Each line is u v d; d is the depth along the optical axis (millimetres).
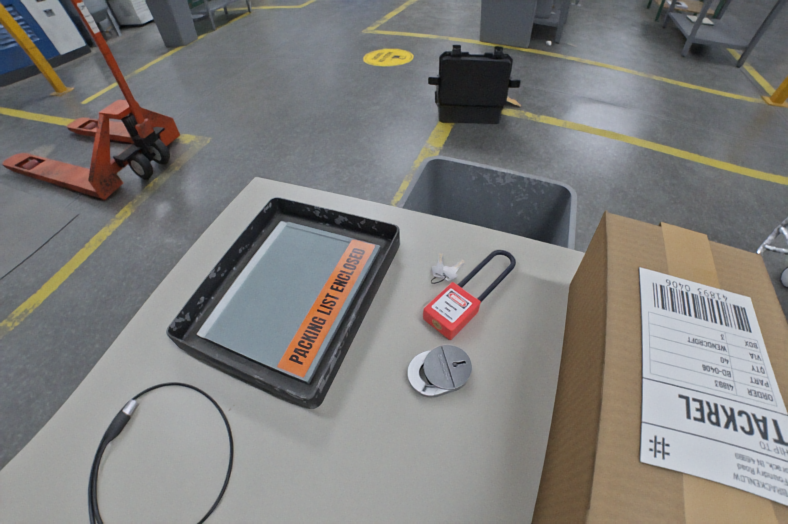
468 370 337
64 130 2589
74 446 295
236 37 3782
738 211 1740
